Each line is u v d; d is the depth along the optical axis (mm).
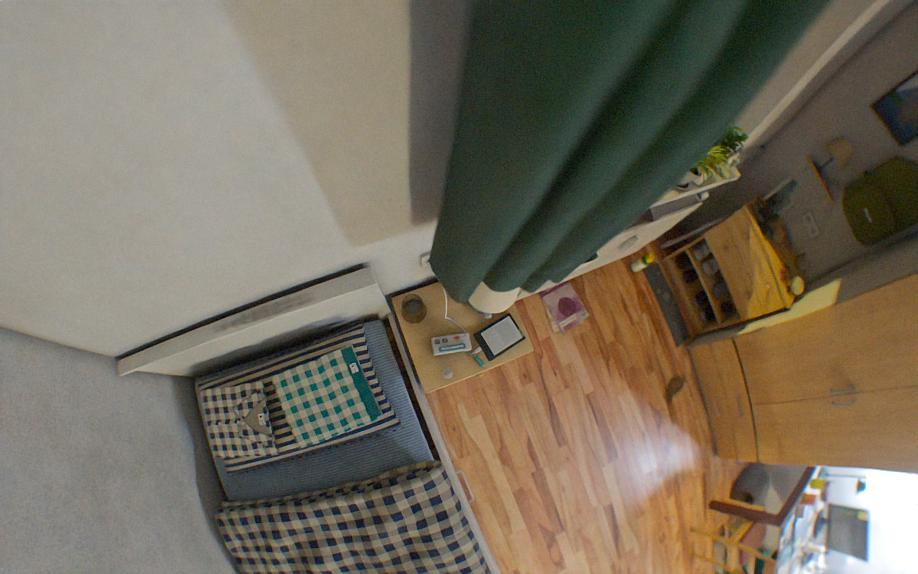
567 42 107
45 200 149
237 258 516
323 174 419
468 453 1364
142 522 399
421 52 284
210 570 516
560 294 1640
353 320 1087
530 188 222
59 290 272
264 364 923
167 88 183
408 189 540
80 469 286
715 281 1457
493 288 606
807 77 358
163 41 136
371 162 436
